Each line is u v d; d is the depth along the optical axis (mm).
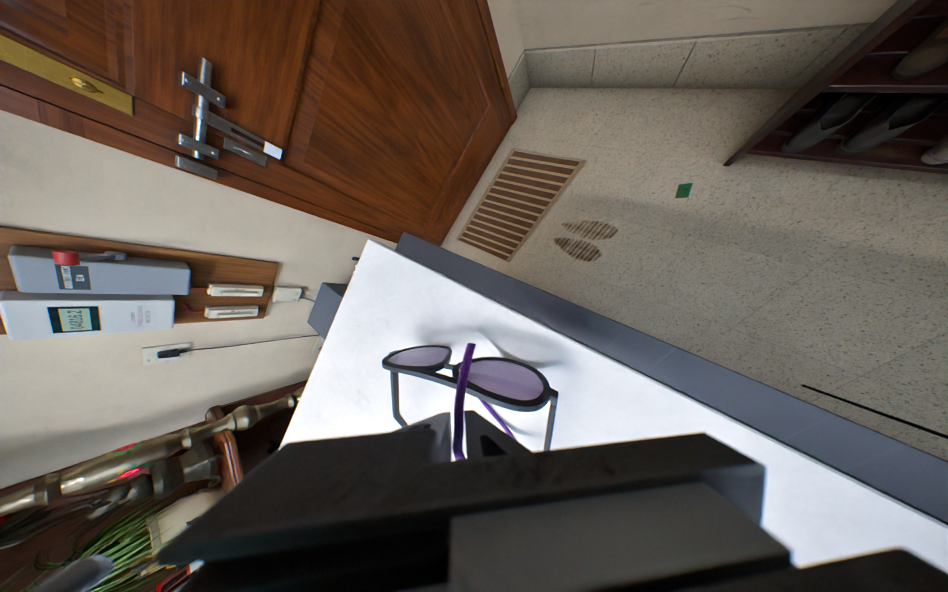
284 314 857
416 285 201
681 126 731
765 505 101
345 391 271
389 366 140
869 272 571
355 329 253
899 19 328
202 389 822
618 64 734
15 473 592
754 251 667
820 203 602
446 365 134
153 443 612
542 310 148
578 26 687
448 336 186
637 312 821
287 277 765
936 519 82
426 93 661
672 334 775
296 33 422
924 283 534
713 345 725
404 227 959
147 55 338
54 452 623
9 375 472
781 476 98
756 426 102
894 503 84
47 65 296
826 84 424
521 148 998
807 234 616
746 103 657
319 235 746
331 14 440
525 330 152
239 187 508
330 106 528
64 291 407
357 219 774
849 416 600
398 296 214
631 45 670
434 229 1116
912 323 545
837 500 90
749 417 103
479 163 1026
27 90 298
